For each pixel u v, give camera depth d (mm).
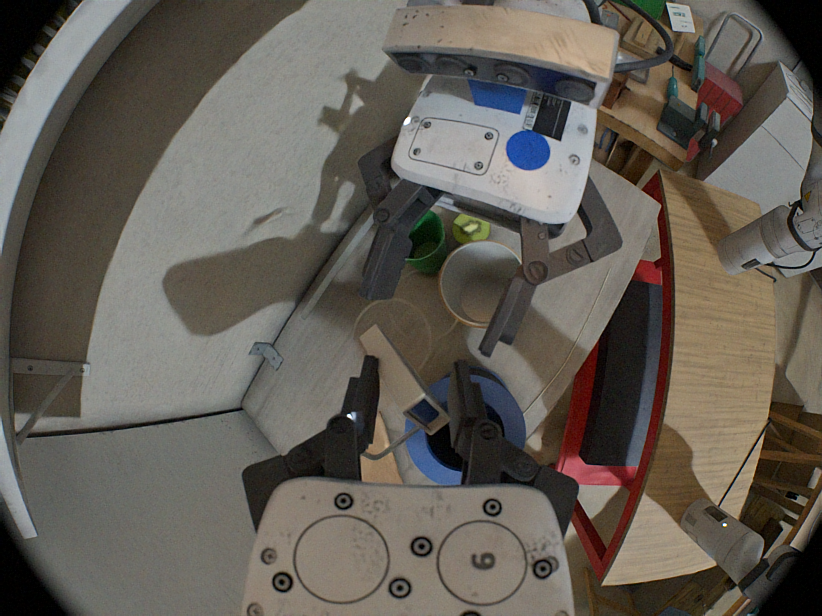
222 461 363
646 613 625
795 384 593
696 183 406
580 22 51
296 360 473
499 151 109
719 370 349
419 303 429
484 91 99
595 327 354
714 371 353
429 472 251
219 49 147
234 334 402
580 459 884
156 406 312
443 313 417
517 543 59
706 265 386
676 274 409
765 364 299
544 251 114
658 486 352
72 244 131
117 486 181
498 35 64
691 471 331
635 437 756
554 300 377
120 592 80
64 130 78
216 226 275
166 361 301
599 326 353
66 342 152
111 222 160
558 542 58
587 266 369
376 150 150
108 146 122
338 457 93
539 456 1060
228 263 321
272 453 468
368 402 117
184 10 95
